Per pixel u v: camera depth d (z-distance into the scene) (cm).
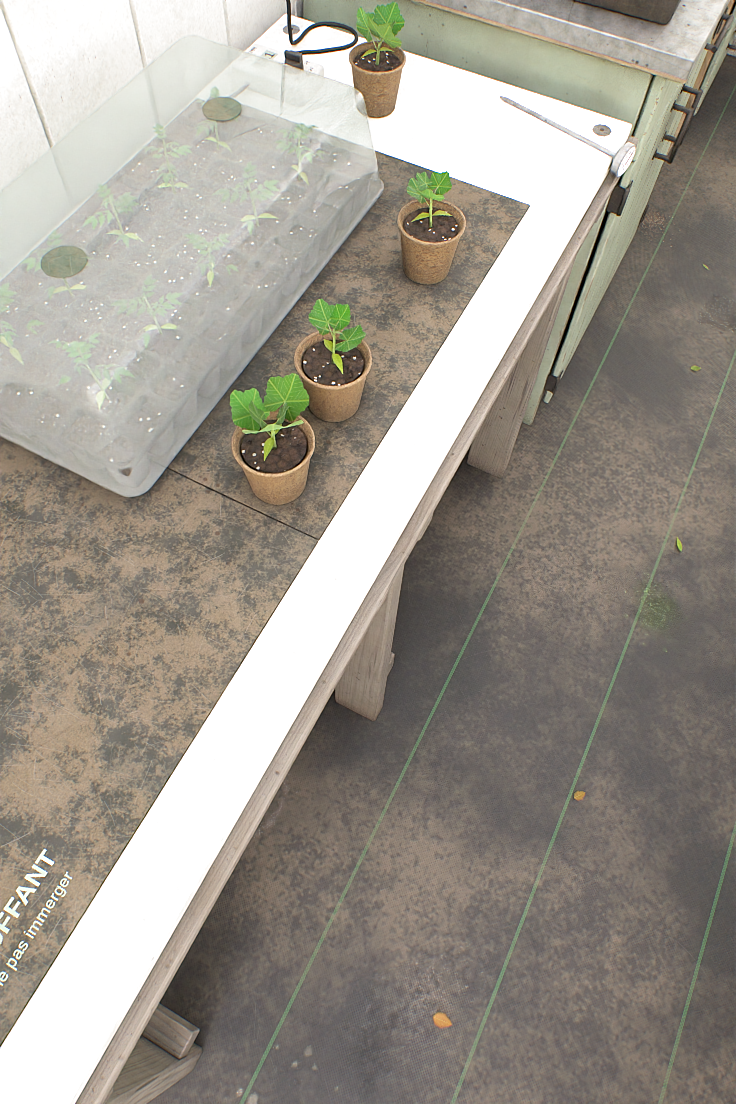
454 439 86.6
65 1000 58.3
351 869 139.6
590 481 181.6
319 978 131.1
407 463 82.9
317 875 138.9
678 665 160.2
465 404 87.0
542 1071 125.6
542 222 102.0
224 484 80.4
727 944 135.3
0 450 81.6
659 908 137.9
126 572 75.2
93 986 58.8
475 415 89.4
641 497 179.8
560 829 143.9
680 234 224.0
